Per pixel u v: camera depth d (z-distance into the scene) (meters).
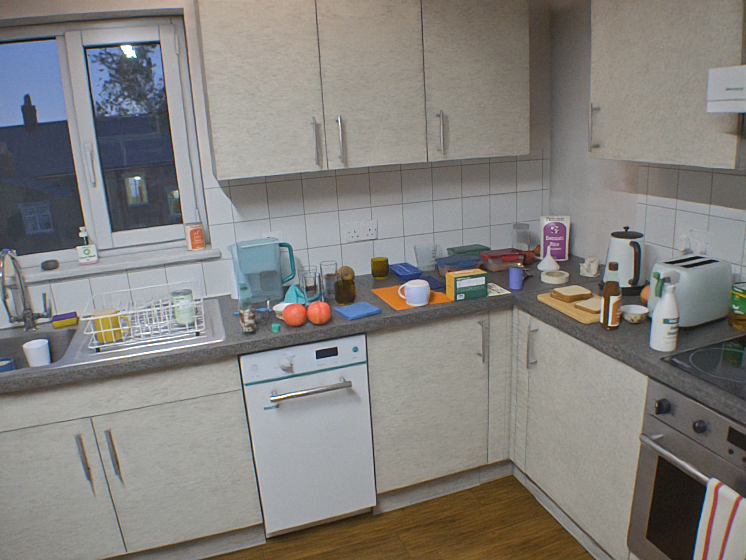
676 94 1.521
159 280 2.210
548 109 2.594
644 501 1.517
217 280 2.288
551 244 2.509
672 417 1.383
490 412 2.221
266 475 1.952
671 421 1.387
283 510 2.011
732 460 1.211
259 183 2.244
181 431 1.821
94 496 1.777
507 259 2.371
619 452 1.636
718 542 1.195
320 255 2.405
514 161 2.597
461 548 2.024
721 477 1.247
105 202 2.170
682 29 1.456
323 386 1.880
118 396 1.724
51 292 2.084
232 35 1.783
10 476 1.669
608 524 1.724
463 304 2.005
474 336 2.103
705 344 1.517
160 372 1.750
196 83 2.076
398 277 2.387
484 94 2.125
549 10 2.468
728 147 1.388
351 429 2.017
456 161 2.501
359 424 2.022
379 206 2.436
